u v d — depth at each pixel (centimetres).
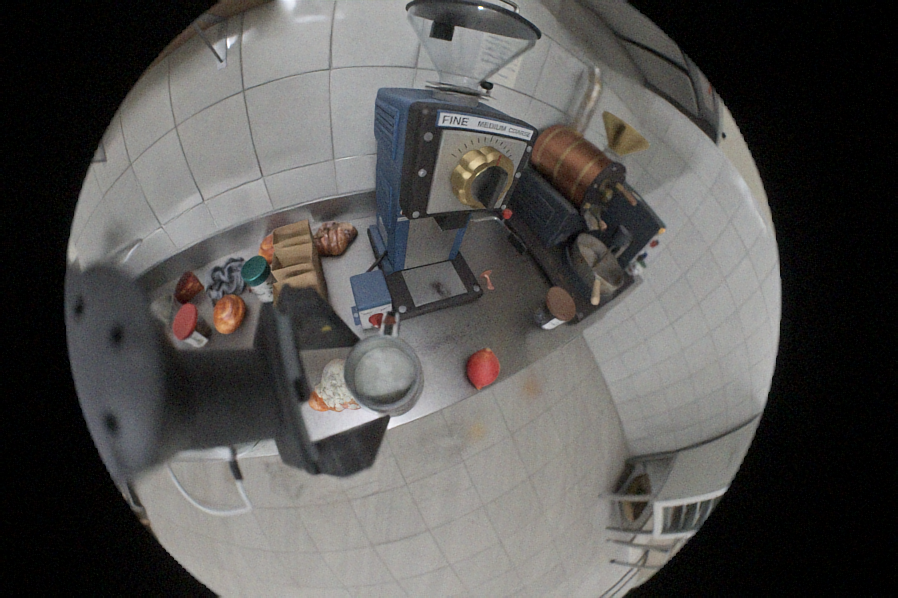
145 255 30.6
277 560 40.5
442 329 51.4
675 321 72.3
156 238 31.1
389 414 21.0
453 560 62.2
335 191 57.3
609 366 128.5
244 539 41.5
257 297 44.8
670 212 62.5
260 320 12.0
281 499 69.6
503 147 24.0
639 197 54.9
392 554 62.7
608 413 118.1
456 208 31.7
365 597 36.7
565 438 108.3
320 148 44.2
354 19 17.3
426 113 18.3
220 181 35.7
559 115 52.4
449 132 20.4
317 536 61.5
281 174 44.8
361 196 60.5
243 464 74.0
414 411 41.0
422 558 62.6
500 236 72.6
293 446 8.3
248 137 31.6
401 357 28.4
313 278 38.6
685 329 64.7
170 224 32.6
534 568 52.0
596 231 74.4
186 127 17.7
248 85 20.7
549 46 27.0
